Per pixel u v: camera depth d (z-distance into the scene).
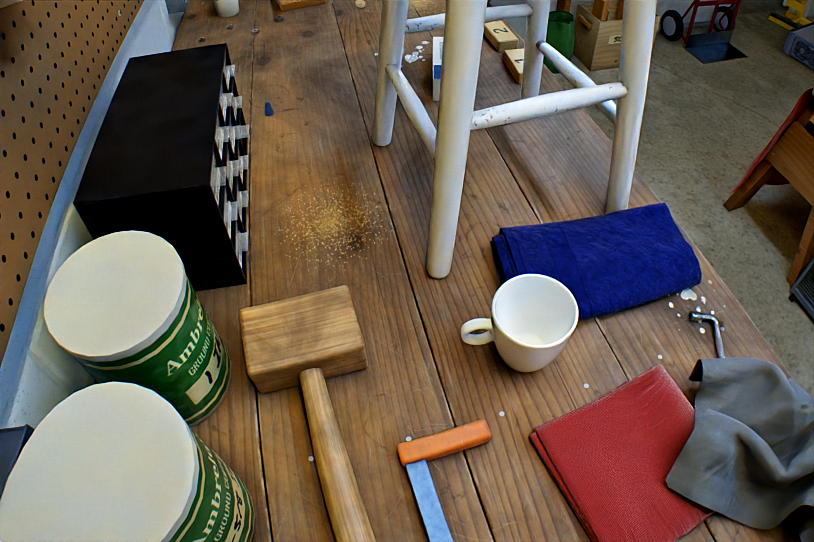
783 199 1.889
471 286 0.575
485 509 0.371
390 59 0.676
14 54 0.391
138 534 0.222
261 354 0.439
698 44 2.966
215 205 0.489
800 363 1.278
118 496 0.238
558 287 0.474
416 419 0.444
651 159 2.116
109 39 0.650
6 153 0.360
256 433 0.423
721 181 1.993
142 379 0.352
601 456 0.395
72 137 0.500
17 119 0.386
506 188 0.709
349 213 0.667
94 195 0.450
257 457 0.403
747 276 1.585
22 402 0.322
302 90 0.906
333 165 0.744
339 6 1.204
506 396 0.463
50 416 0.271
